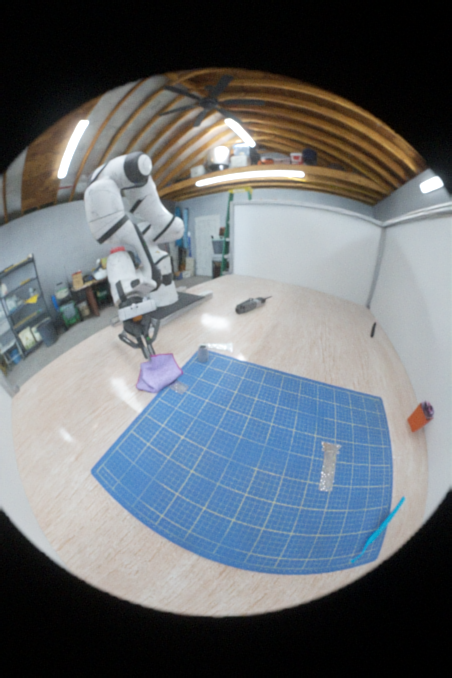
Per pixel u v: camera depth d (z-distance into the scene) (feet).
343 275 3.104
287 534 0.360
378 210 4.732
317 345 1.692
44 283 6.241
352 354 1.529
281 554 0.258
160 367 1.394
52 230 5.128
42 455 0.511
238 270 4.704
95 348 1.667
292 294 3.252
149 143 4.210
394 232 1.394
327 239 2.885
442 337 0.521
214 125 3.792
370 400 0.974
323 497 0.493
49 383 1.116
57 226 5.315
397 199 2.222
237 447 0.839
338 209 2.236
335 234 2.695
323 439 0.807
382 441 0.642
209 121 3.457
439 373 0.509
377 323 2.280
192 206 13.134
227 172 7.113
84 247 8.018
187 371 1.382
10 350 4.589
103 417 0.948
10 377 3.712
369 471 0.510
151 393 1.183
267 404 1.092
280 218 3.226
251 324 2.089
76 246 7.411
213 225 13.473
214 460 0.773
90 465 0.623
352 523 0.270
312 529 0.345
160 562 0.219
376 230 1.961
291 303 2.780
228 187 9.708
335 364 1.412
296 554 0.233
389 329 1.845
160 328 2.028
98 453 0.711
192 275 17.243
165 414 1.025
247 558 0.269
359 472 0.537
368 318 2.444
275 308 2.551
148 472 0.677
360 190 4.313
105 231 0.938
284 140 4.366
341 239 2.672
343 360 1.454
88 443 0.748
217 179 7.659
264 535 0.381
